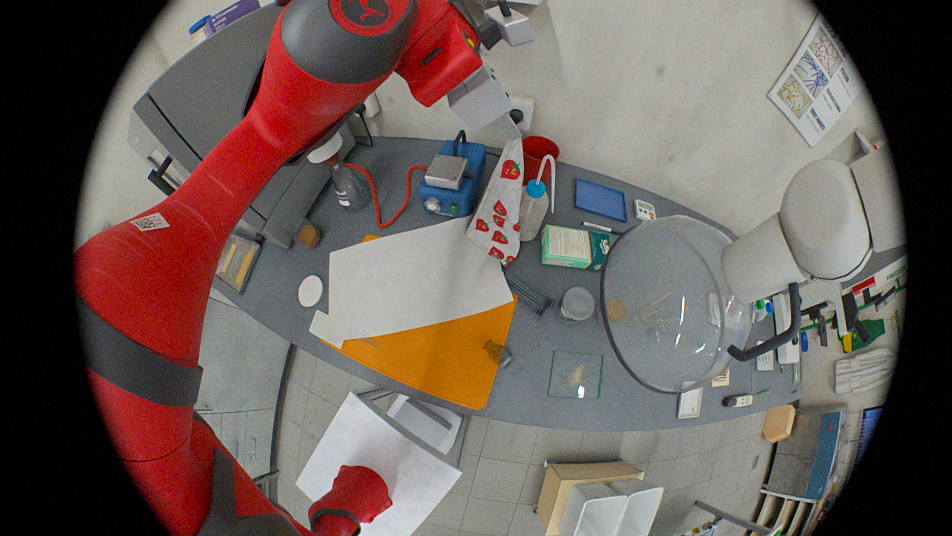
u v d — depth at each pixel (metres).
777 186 0.366
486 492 0.954
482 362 0.448
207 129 0.174
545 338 0.474
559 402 0.420
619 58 0.336
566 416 0.408
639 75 0.353
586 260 0.503
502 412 0.411
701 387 0.409
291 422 0.996
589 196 0.629
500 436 1.105
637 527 0.547
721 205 0.573
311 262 0.516
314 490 0.371
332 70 0.079
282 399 1.050
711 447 0.964
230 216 0.103
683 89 0.329
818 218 0.053
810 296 0.327
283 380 1.091
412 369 0.434
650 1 0.186
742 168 0.410
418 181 0.627
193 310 0.055
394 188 0.615
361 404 0.513
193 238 0.067
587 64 0.378
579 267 0.532
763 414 0.983
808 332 1.035
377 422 0.498
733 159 0.407
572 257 0.503
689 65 0.269
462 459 0.537
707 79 0.272
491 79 0.175
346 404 0.507
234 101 0.206
